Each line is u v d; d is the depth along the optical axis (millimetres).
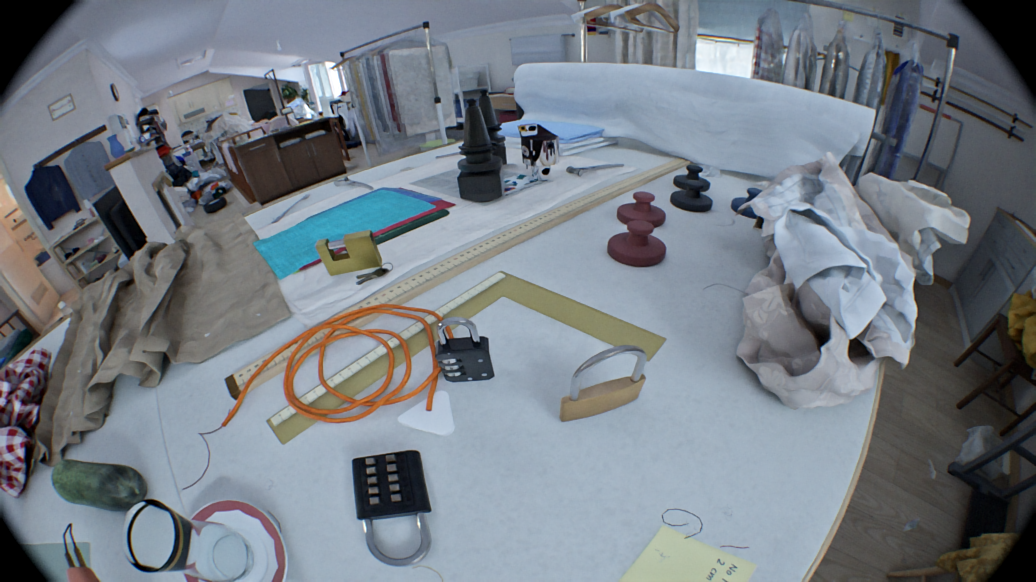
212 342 344
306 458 237
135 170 931
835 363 190
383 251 478
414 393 284
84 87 1207
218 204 3408
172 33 1889
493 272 421
